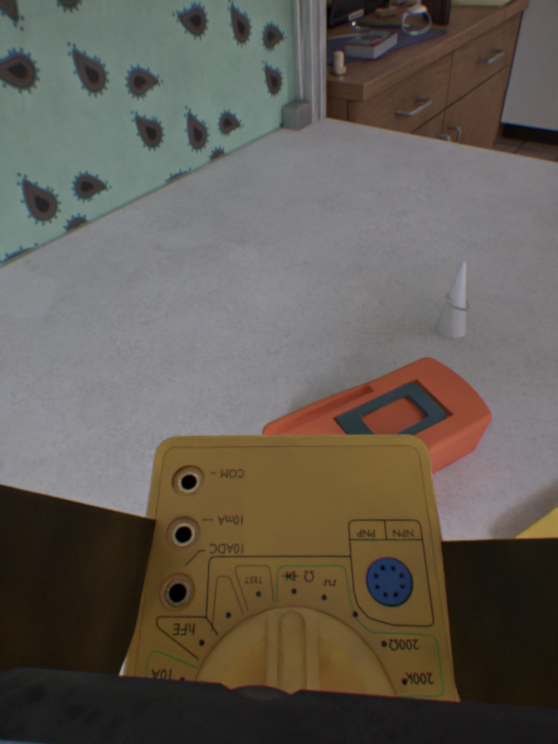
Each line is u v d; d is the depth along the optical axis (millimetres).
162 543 126
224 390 473
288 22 864
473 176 759
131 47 672
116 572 98
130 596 110
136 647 114
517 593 84
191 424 446
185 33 725
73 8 602
